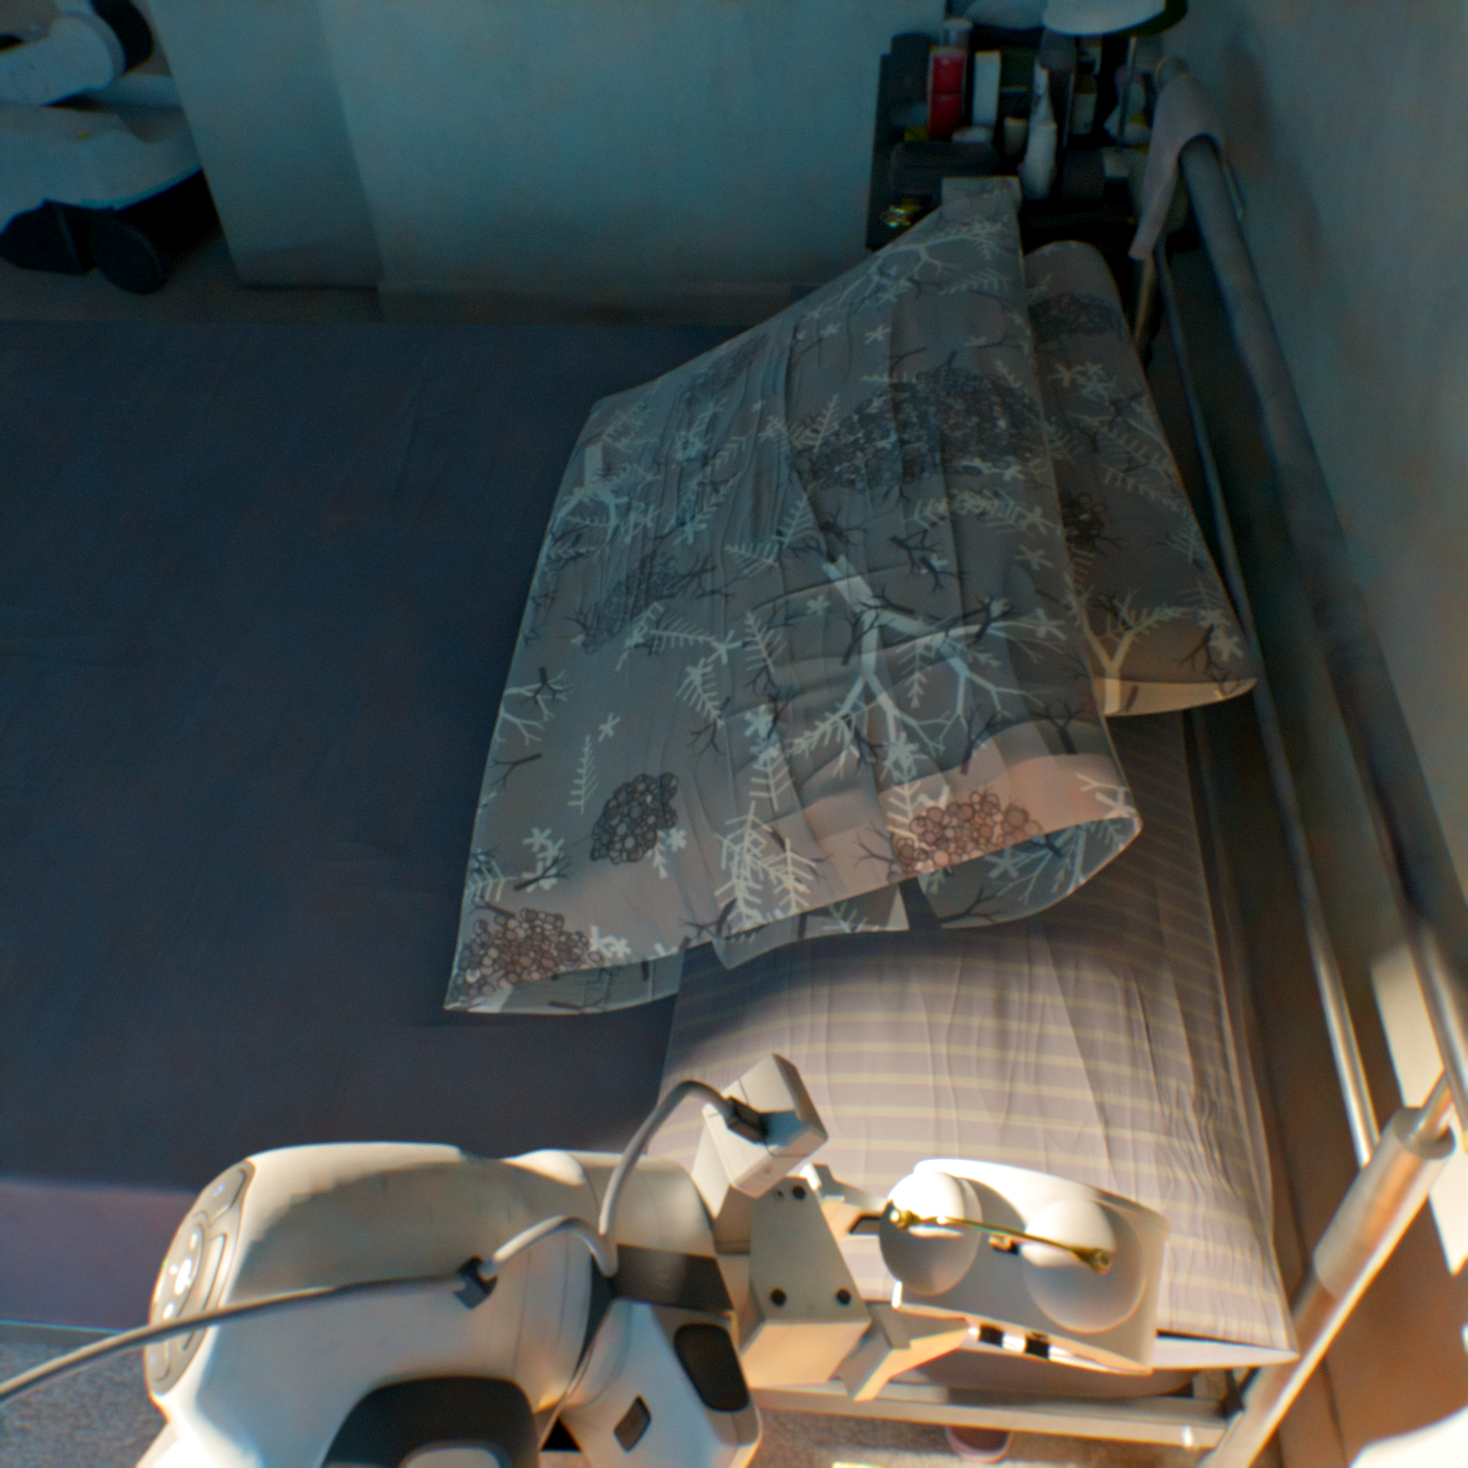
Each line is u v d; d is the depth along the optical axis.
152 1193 1.099
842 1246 0.973
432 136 2.739
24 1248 1.210
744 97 2.625
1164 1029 1.049
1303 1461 1.330
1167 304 1.717
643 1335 0.472
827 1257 0.553
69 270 3.228
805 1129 0.479
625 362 1.957
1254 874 1.649
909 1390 1.215
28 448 1.871
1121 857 1.150
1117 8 1.860
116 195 3.081
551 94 2.657
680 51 2.577
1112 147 2.144
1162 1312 0.942
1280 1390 1.094
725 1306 0.481
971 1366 1.180
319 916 1.284
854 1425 1.438
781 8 2.506
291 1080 1.163
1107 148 2.141
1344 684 0.962
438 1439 0.424
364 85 2.680
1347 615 0.999
